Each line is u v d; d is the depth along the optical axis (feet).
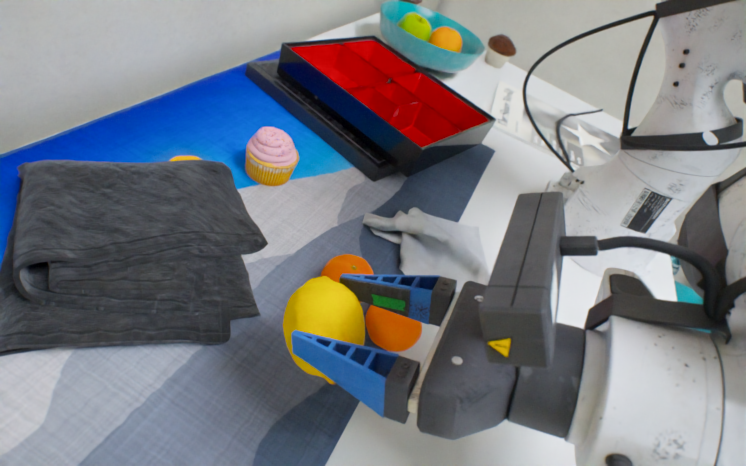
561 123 3.408
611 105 5.659
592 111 3.852
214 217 1.515
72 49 1.632
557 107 3.700
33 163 1.368
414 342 1.410
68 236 1.231
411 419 1.318
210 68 2.401
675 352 0.734
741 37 1.606
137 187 1.458
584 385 0.765
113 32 1.747
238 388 1.213
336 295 1.006
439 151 2.132
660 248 0.755
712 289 0.751
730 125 1.782
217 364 1.242
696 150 1.750
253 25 2.538
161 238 1.347
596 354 0.788
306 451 1.155
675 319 0.782
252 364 1.275
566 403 0.773
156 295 1.254
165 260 1.319
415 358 1.477
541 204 0.888
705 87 1.716
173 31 2.023
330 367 0.890
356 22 3.577
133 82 1.973
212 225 1.485
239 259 1.491
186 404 1.141
